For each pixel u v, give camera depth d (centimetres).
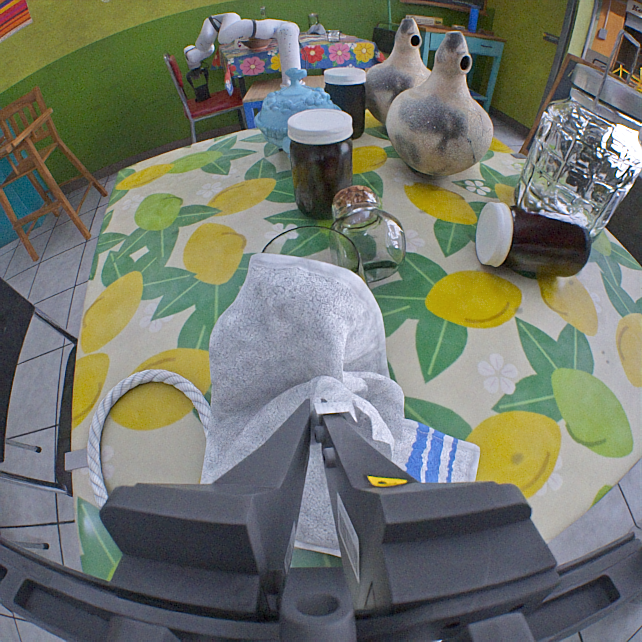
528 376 26.2
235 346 16.6
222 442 21.9
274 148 51.9
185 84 179.5
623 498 72.4
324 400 11.9
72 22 107.4
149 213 43.2
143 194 46.8
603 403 23.7
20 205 157.6
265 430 18.2
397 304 31.4
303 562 19.1
